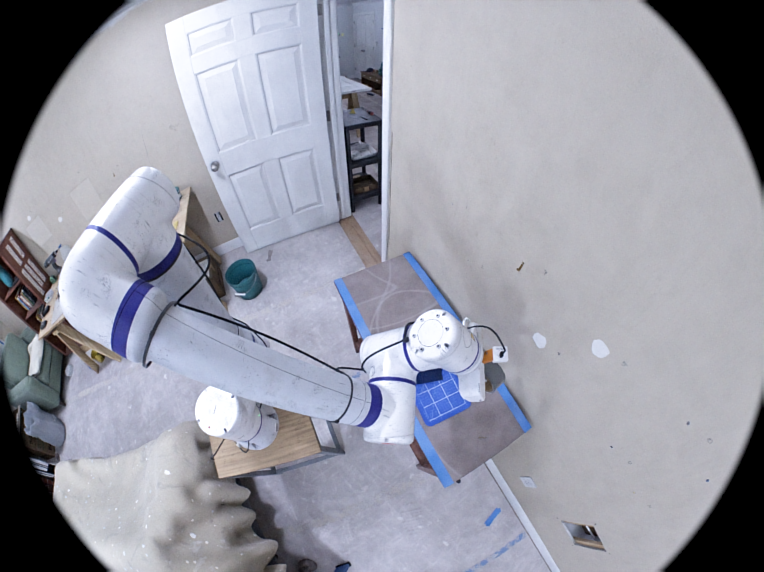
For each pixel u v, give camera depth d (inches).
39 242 34.07
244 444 30.09
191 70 36.45
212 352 11.91
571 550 27.05
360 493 50.24
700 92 3.90
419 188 39.32
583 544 24.41
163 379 61.79
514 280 28.35
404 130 35.68
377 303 43.49
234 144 58.30
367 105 180.06
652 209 11.42
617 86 9.33
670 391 12.43
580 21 8.07
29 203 24.22
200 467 32.60
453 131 26.91
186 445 33.35
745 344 5.41
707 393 8.67
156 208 11.75
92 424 47.55
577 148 15.08
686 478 9.03
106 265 8.60
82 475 23.73
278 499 47.95
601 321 18.79
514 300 29.53
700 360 9.55
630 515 15.37
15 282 25.31
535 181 20.39
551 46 11.62
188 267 16.26
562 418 26.78
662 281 12.24
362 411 16.92
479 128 23.29
